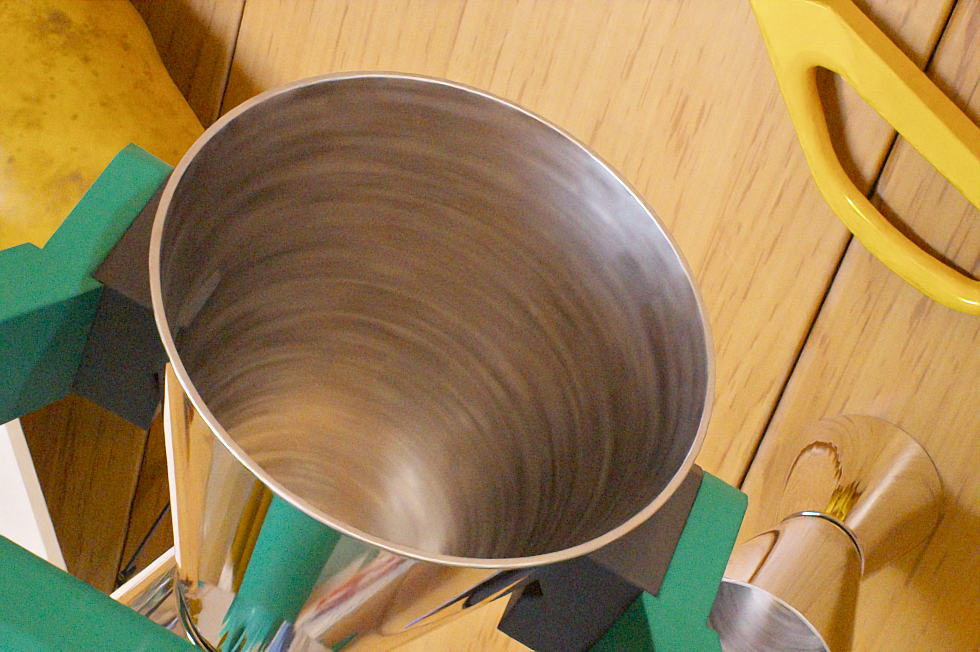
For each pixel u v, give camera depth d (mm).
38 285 155
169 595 188
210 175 154
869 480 422
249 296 171
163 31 495
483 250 173
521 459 176
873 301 427
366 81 161
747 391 451
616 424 164
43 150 440
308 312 178
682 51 426
